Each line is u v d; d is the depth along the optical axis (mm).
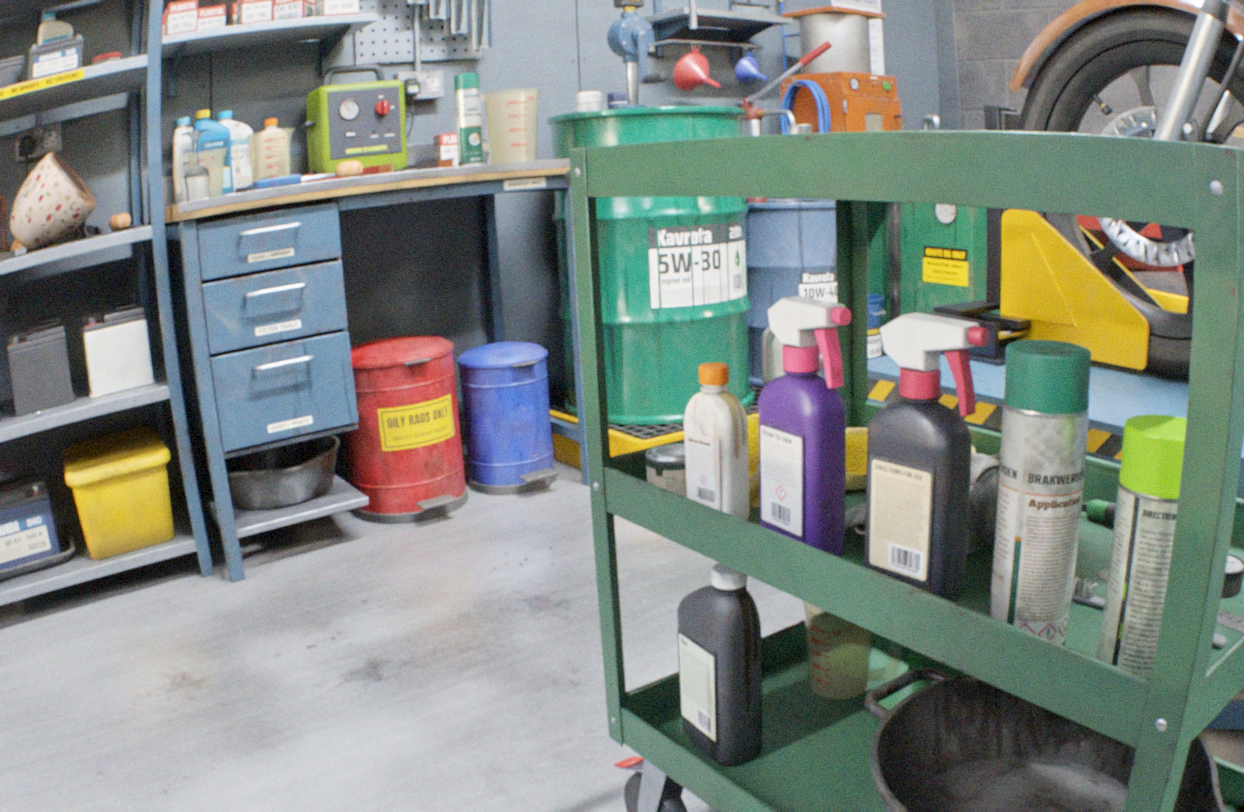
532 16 2871
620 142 2549
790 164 743
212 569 2235
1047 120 1472
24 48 1928
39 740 1494
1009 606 713
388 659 1827
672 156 857
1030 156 569
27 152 1992
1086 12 1254
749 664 1089
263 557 2344
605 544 1104
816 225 2984
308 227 2112
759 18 3093
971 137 602
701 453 1003
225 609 2053
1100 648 667
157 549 2141
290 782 1433
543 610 2016
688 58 3086
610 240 2648
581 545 2348
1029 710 1082
